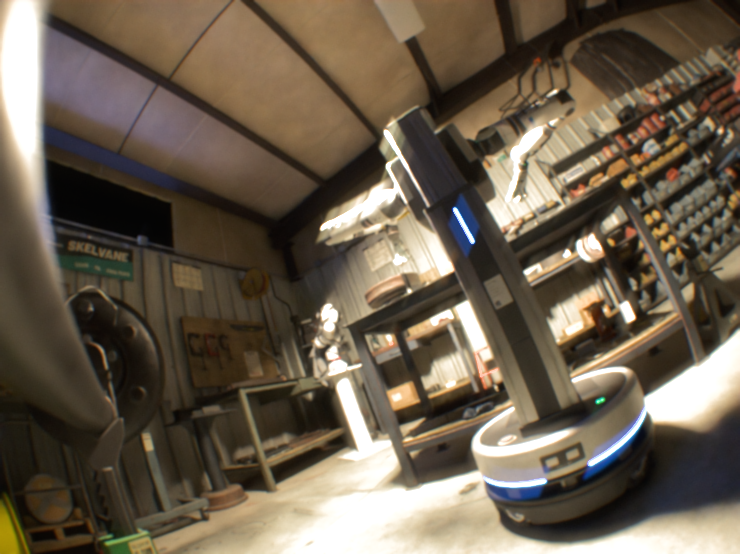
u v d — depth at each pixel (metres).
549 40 3.366
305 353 4.279
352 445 3.037
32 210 0.066
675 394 0.721
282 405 3.417
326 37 2.777
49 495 0.773
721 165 1.671
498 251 0.752
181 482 1.935
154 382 0.548
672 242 2.229
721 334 0.732
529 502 0.546
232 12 2.123
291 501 1.606
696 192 2.162
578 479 0.499
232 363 3.041
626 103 2.868
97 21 1.494
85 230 2.106
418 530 0.820
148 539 0.317
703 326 0.855
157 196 3.257
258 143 3.454
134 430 0.475
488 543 0.590
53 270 0.101
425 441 1.276
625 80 2.845
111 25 1.609
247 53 2.576
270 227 4.963
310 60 2.780
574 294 3.016
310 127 3.819
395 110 4.142
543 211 3.261
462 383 2.926
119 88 2.150
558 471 0.517
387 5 2.248
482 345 3.455
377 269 4.226
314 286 4.704
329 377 2.884
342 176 4.654
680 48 2.431
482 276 0.766
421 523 0.865
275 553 0.887
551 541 0.472
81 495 1.221
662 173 2.601
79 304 0.503
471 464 1.269
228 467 2.233
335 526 1.061
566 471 0.508
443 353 3.660
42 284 0.087
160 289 2.725
